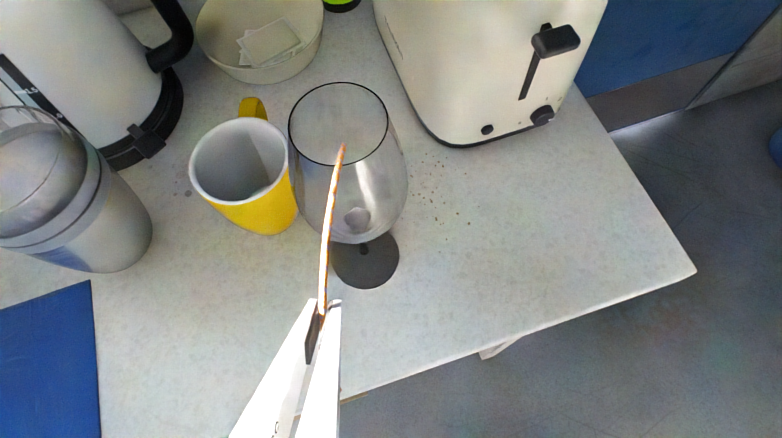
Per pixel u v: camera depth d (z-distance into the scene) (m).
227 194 0.455
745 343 1.251
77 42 0.412
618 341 1.272
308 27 0.564
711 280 1.325
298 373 0.173
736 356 1.239
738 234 1.376
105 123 0.473
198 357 0.430
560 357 1.264
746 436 1.162
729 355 1.241
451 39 0.373
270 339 0.433
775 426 1.167
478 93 0.416
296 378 0.169
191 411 0.411
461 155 0.502
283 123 0.533
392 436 1.208
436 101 0.450
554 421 1.201
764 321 1.271
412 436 1.205
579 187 0.479
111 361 0.433
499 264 0.450
